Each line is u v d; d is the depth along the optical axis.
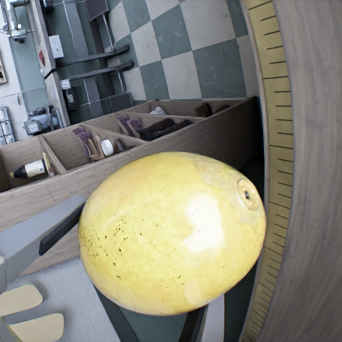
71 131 1.418
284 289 0.105
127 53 1.857
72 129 1.420
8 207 0.546
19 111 2.067
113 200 0.059
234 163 0.786
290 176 0.107
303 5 0.079
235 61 0.894
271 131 0.118
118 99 1.971
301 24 0.084
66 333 0.356
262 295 0.126
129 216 0.051
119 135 0.859
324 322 0.062
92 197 0.073
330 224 0.077
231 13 0.835
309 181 0.094
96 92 2.002
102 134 1.048
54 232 0.077
